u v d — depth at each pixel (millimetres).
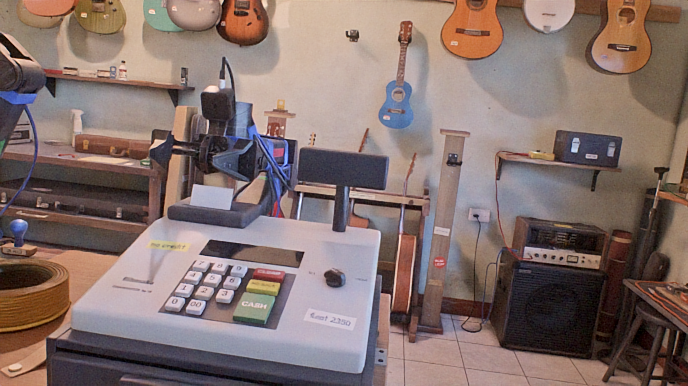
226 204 707
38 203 2923
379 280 766
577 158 2749
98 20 3068
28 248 982
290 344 498
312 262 624
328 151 707
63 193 2957
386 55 3045
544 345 2818
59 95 3316
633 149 2972
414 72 3043
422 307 2952
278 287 564
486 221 3102
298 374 483
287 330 510
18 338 680
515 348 2857
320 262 625
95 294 540
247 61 3143
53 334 507
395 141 3121
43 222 3478
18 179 3204
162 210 3023
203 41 3153
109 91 3273
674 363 2592
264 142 948
